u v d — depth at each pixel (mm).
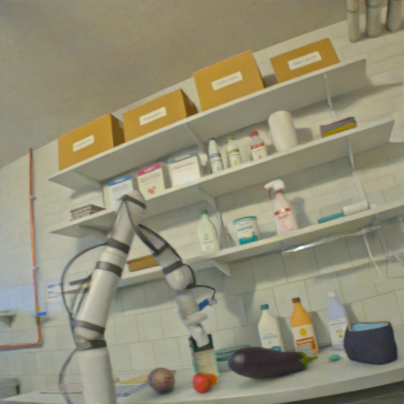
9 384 1935
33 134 2275
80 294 2002
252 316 1591
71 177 1990
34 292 2092
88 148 1899
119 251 1076
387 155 1518
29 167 2380
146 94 2131
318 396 843
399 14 1502
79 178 2025
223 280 1688
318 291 1502
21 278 2237
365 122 1593
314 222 1582
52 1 1338
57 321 2026
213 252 1538
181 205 1824
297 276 1555
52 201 2274
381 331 878
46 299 2095
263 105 1639
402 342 1058
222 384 1127
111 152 1805
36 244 2246
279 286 1576
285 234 1355
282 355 1064
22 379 2040
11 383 1951
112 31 1588
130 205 1143
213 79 1682
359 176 1550
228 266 1667
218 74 1677
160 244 1201
